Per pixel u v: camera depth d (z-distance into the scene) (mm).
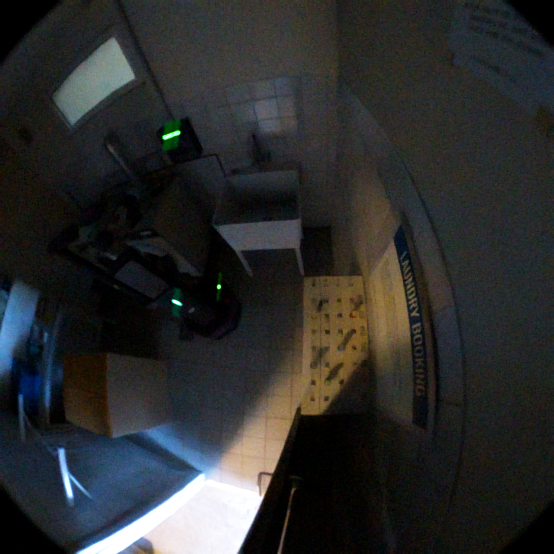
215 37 554
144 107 875
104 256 1466
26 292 1040
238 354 1694
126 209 1325
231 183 1452
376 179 552
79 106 693
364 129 575
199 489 1134
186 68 701
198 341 1786
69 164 1091
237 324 1749
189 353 1745
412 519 146
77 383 934
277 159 1385
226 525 925
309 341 723
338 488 817
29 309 1063
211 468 1245
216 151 1304
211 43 584
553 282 72
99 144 1025
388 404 415
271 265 2017
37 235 1173
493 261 157
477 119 128
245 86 860
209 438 1382
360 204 787
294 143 1249
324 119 1057
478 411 143
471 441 133
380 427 458
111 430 799
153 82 711
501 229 140
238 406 1497
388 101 353
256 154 1344
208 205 1864
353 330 734
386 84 330
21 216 921
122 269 724
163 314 1955
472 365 180
